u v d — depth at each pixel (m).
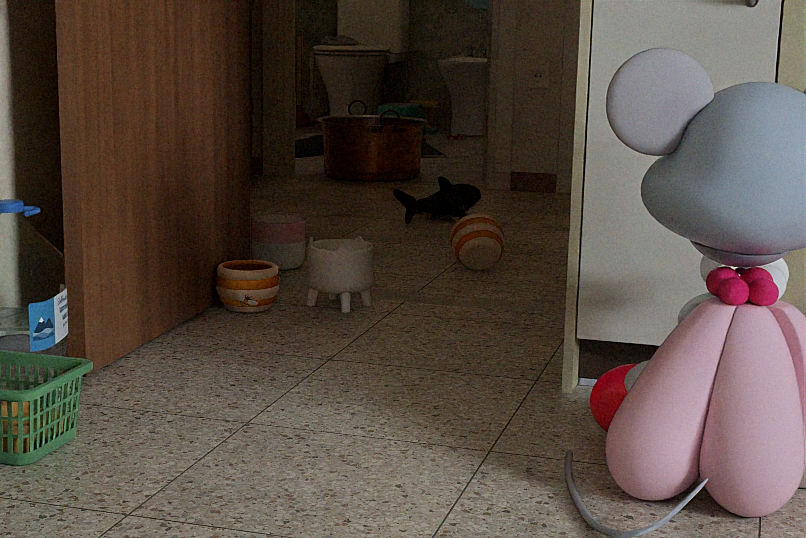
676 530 1.685
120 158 2.346
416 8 7.041
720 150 1.704
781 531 1.691
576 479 1.857
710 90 1.755
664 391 1.742
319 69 6.603
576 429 2.076
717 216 1.711
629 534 1.615
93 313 2.286
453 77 6.523
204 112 2.708
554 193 4.683
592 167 2.177
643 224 2.172
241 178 2.943
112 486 1.794
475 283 3.145
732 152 1.695
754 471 1.674
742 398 1.704
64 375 1.897
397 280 3.160
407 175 4.930
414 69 7.110
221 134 2.808
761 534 1.679
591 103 2.157
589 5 2.127
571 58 4.591
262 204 4.288
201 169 2.713
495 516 1.716
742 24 2.067
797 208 1.690
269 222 3.328
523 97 4.665
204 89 2.699
